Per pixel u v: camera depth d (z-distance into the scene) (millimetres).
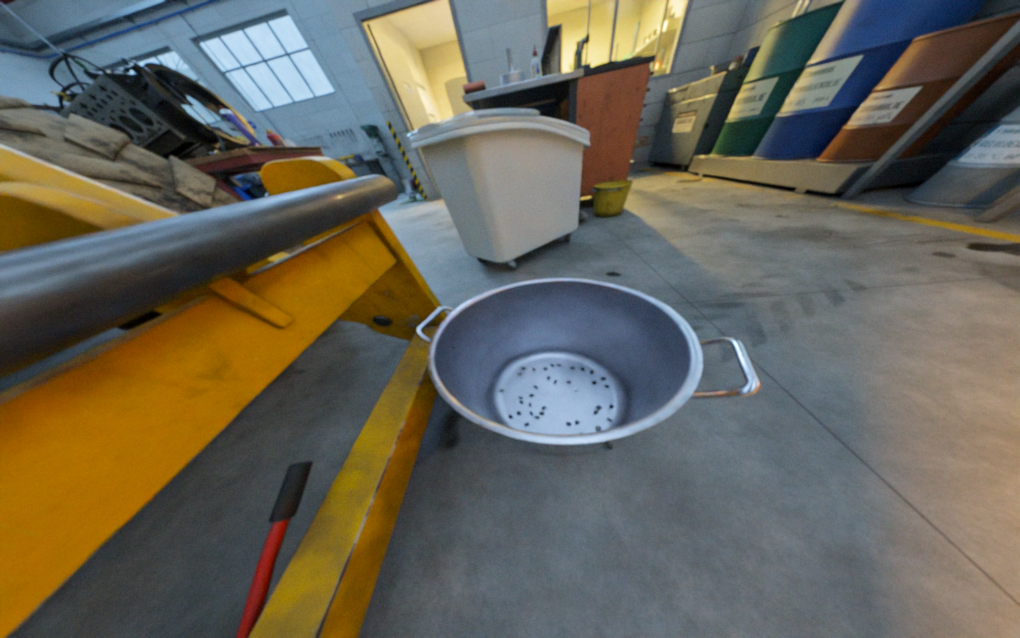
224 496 523
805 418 473
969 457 390
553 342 668
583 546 374
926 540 328
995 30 905
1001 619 274
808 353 589
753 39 2217
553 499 429
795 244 1021
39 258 102
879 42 1181
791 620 294
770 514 371
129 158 552
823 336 622
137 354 147
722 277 906
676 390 243
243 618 253
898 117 1144
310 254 270
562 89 1252
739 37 2345
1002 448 392
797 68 1560
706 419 500
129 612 393
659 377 359
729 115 1978
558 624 318
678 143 2627
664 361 348
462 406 256
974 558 310
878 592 300
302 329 250
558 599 335
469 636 321
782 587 315
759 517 370
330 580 264
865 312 665
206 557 438
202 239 147
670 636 298
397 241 435
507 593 347
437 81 4610
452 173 853
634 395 493
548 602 334
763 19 2109
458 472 490
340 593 261
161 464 150
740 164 1892
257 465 571
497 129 707
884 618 285
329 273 292
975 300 641
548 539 387
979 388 469
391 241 416
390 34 3266
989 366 499
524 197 963
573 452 404
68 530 120
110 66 4531
